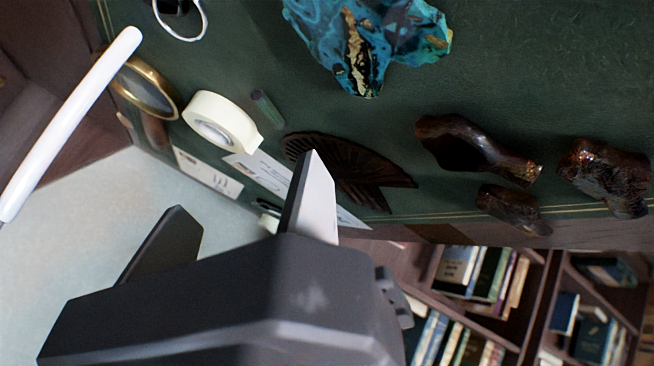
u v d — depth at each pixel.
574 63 0.096
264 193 0.465
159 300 0.082
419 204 0.252
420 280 1.221
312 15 0.122
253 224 1.026
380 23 0.111
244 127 0.247
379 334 0.069
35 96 0.542
